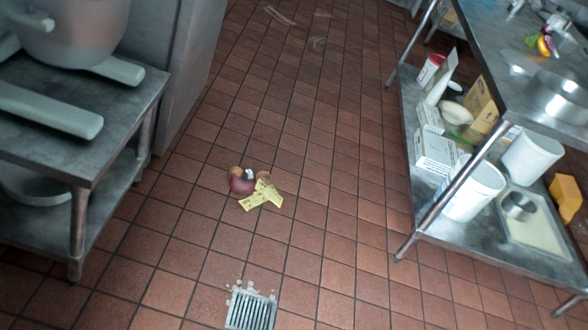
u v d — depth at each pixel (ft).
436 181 7.532
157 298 5.240
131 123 4.502
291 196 7.263
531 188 8.435
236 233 6.333
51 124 3.983
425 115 8.722
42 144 3.928
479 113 9.250
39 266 5.050
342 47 12.279
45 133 4.031
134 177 5.775
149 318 5.036
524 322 6.949
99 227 5.015
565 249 7.200
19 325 4.541
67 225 4.900
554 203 9.586
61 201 4.847
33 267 5.019
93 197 5.280
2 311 4.591
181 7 4.994
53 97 4.400
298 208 7.116
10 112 3.971
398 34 14.515
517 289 7.451
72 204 4.176
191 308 5.290
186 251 5.840
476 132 9.381
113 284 5.185
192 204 6.450
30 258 5.082
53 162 3.826
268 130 8.358
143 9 5.056
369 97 10.658
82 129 3.978
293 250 6.454
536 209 7.439
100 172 3.949
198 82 7.156
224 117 8.198
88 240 4.853
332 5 14.404
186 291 5.427
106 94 4.696
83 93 4.588
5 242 4.621
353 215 7.433
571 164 11.721
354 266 6.623
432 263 7.225
